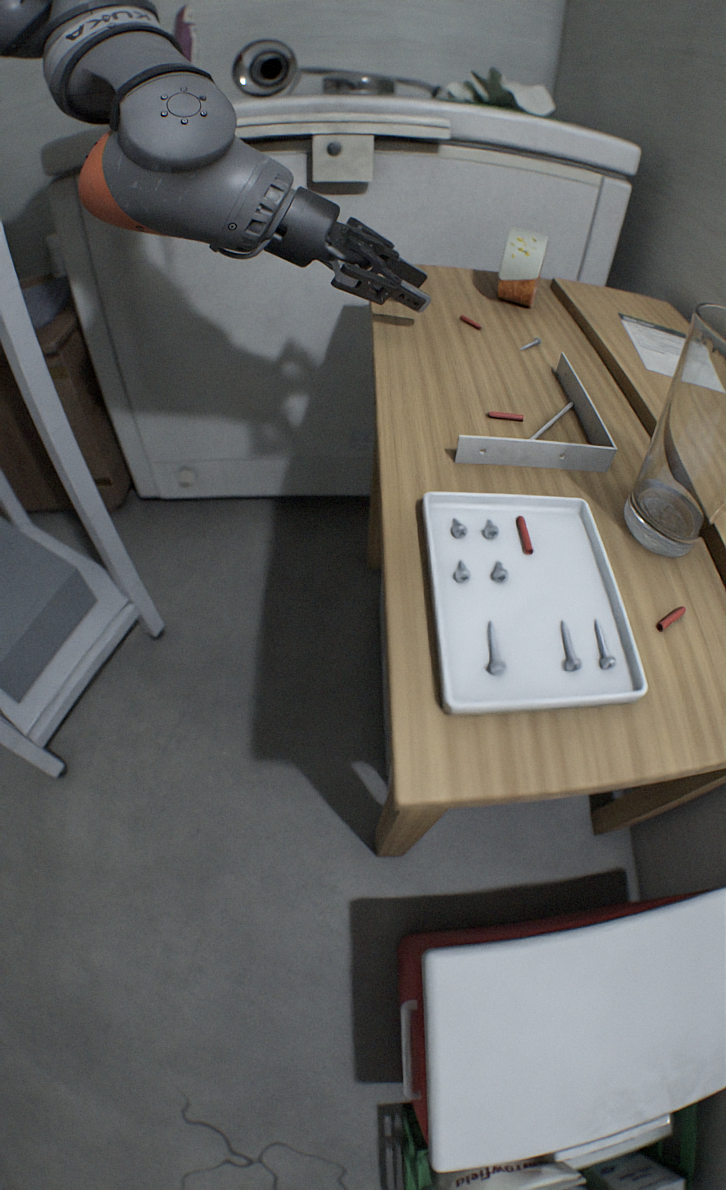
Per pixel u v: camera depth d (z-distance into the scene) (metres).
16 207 0.973
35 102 0.722
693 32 0.336
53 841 0.714
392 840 0.574
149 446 1.005
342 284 0.413
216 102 0.275
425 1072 0.360
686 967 0.381
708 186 0.472
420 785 0.242
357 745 0.872
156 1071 0.504
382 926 0.693
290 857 0.751
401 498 0.352
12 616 0.691
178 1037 0.549
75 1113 0.416
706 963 0.380
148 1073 0.499
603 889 0.724
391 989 0.631
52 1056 0.477
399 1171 0.425
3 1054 0.449
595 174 0.571
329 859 0.754
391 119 0.501
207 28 0.677
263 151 0.552
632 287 0.746
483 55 0.781
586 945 0.409
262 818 0.786
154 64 0.239
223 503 1.184
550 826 0.794
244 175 0.335
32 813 0.736
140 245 0.651
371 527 0.984
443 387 0.437
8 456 0.953
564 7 0.627
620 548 0.338
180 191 0.321
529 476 0.374
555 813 0.808
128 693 0.896
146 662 0.936
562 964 0.398
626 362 0.469
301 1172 0.416
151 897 0.686
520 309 0.558
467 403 0.425
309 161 0.573
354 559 1.105
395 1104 0.508
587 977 0.388
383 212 0.648
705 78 0.372
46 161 0.486
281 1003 0.606
